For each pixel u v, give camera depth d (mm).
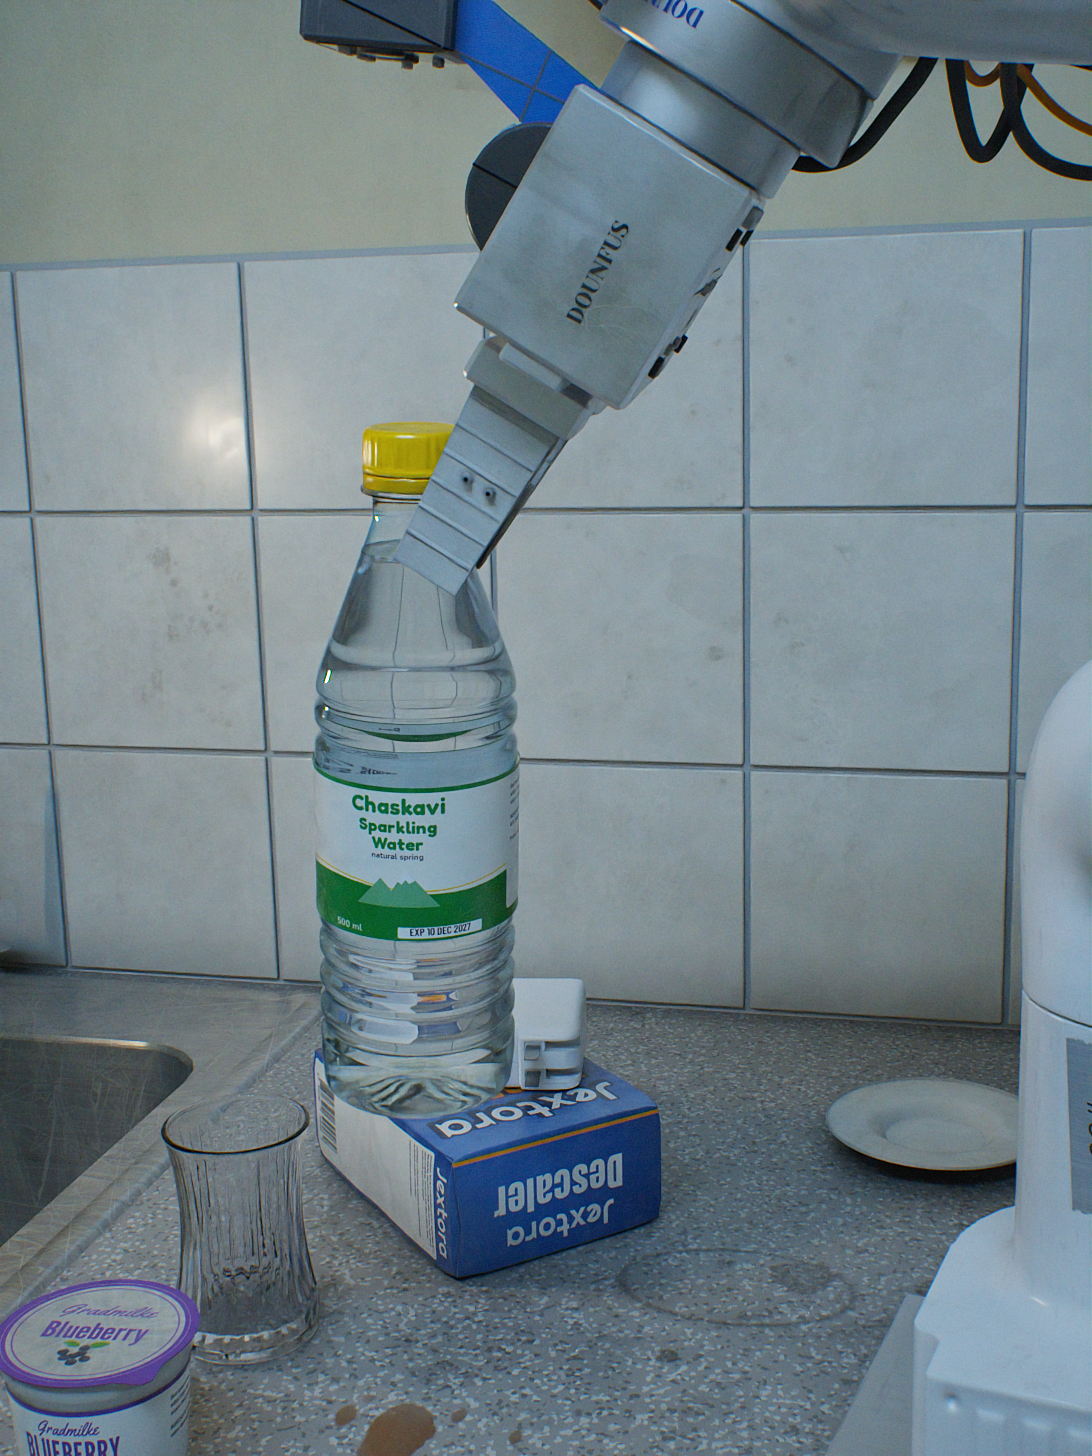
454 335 1023
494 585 1050
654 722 1039
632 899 1064
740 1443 639
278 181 1038
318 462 1058
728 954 1057
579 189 439
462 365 1025
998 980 1020
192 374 1066
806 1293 741
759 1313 726
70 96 1058
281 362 1051
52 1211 826
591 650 1040
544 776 1063
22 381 1098
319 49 1017
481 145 1005
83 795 1140
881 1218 804
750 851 1041
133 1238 803
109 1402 571
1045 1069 540
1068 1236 539
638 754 1045
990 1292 565
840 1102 900
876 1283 747
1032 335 947
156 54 1040
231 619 1091
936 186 951
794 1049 1006
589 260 443
